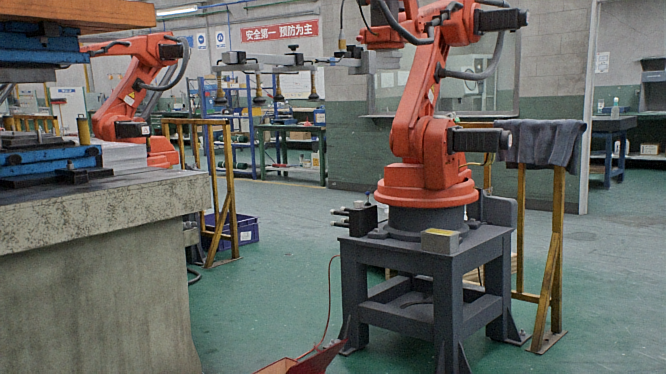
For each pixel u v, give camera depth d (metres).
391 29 2.088
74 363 2.200
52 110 11.916
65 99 12.092
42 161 2.314
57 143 2.381
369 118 7.163
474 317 2.805
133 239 2.321
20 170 2.260
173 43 4.457
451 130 2.615
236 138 8.963
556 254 3.065
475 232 2.963
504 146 2.553
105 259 2.243
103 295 2.253
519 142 3.096
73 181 2.203
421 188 2.740
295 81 12.600
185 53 4.172
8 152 2.214
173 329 2.506
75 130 12.290
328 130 7.589
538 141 3.034
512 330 3.075
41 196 1.972
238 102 12.531
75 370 2.206
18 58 2.208
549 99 5.835
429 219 2.804
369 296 3.075
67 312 2.158
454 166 2.763
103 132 4.180
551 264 3.049
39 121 13.019
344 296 3.008
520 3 5.861
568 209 5.903
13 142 2.294
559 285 3.126
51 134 2.414
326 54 7.403
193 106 14.481
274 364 2.760
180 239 2.485
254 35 13.121
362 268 2.973
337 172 7.616
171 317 2.492
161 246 2.419
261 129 8.478
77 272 2.168
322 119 7.886
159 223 2.401
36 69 2.326
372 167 7.259
